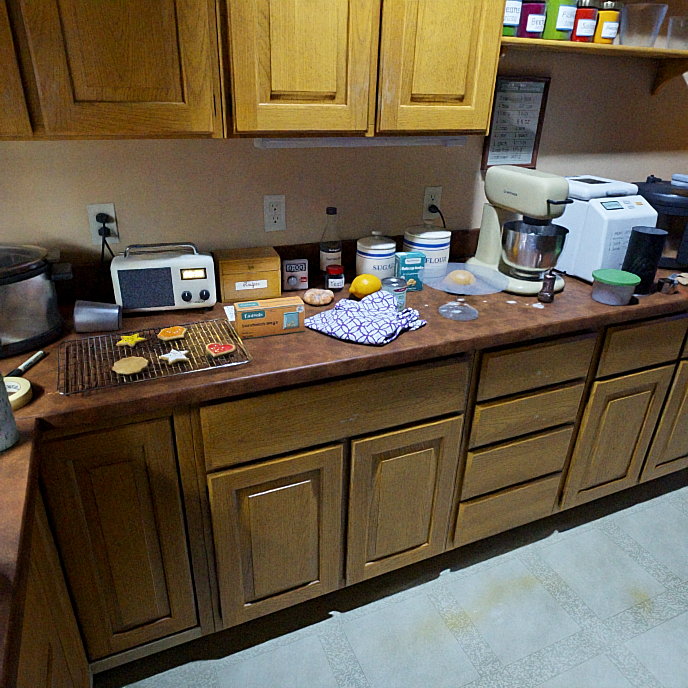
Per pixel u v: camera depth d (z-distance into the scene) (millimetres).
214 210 1624
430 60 1364
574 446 1837
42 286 1237
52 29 1037
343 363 1263
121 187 1497
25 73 1065
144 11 1085
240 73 1201
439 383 1432
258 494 1341
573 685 1507
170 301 1446
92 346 1275
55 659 883
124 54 1101
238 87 1211
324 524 1478
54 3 1024
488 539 1981
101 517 1216
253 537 1393
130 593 1338
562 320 1514
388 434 1436
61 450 1111
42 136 1119
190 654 1556
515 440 1673
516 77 1823
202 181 1576
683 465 2171
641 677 1533
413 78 1366
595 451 1875
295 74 1249
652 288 1779
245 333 1337
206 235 1646
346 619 1671
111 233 1531
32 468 893
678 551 1956
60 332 1317
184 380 1157
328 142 1420
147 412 1151
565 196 1595
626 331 1663
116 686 1468
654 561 1911
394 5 1273
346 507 1515
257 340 1343
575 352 1606
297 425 1299
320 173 1710
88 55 1078
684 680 1528
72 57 1075
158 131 1183
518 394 1613
